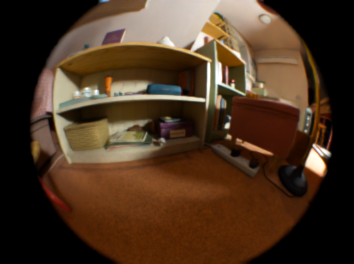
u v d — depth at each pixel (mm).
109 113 464
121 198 171
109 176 240
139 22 224
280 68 708
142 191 223
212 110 539
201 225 120
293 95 633
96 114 413
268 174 242
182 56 348
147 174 306
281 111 191
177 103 675
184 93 440
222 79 612
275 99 238
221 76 557
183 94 443
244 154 453
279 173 201
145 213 146
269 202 110
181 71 584
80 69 175
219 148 473
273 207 80
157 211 161
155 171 330
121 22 158
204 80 433
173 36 421
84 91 260
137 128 521
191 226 120
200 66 437
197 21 297
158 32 358
